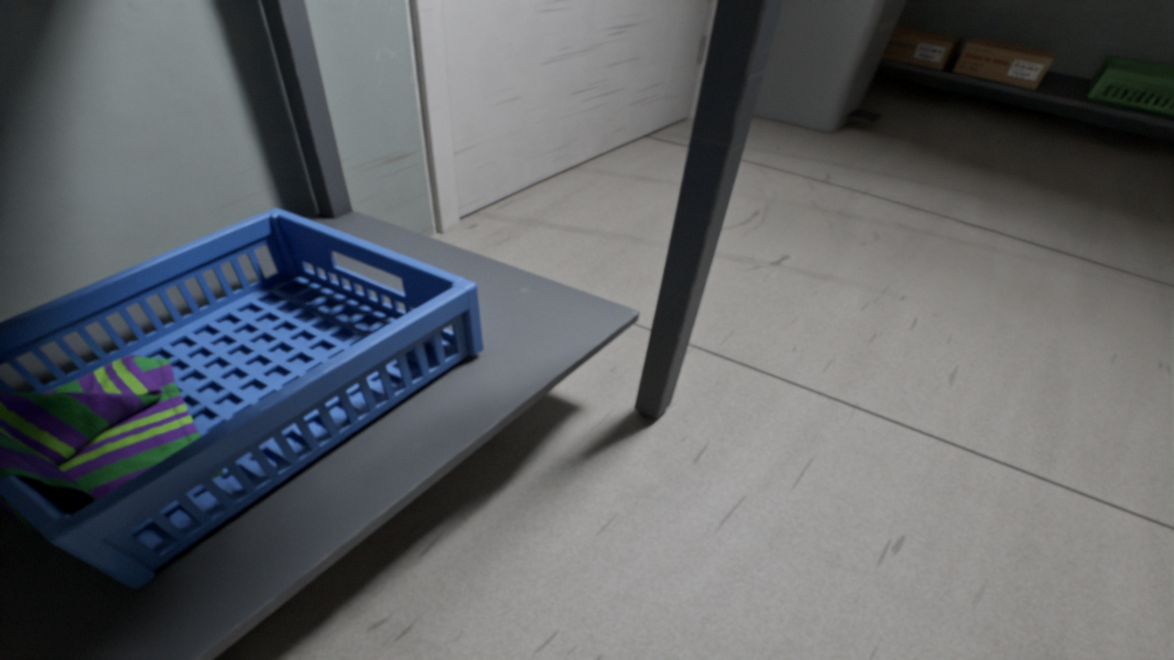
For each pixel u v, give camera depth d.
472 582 0.635
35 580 0.433
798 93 1.727
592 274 1.100
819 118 1.751
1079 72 2.066
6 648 0.393
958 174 1.601
